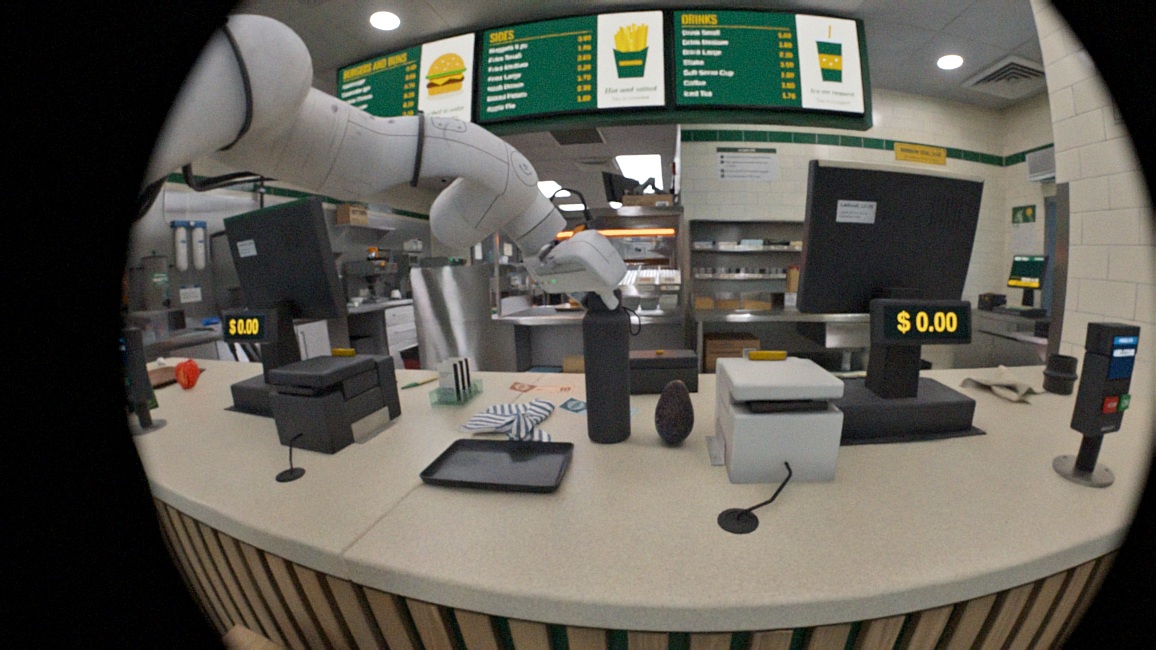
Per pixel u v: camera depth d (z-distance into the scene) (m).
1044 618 0.323
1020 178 2.464
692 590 0.306
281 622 0.396
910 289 0.579
